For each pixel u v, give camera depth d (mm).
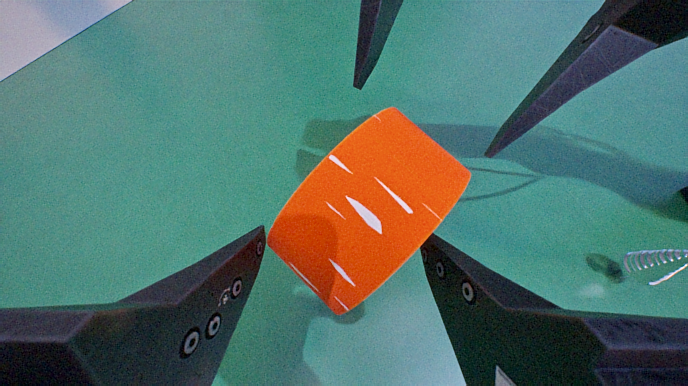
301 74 513
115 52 595
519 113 113
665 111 410
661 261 246
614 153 378
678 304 279
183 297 71
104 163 430
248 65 539
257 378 270
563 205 343
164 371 67
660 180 352
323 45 557
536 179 365
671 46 485
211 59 558
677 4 78
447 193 102
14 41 565
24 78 567
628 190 348
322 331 288
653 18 83
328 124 442
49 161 440
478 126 419
